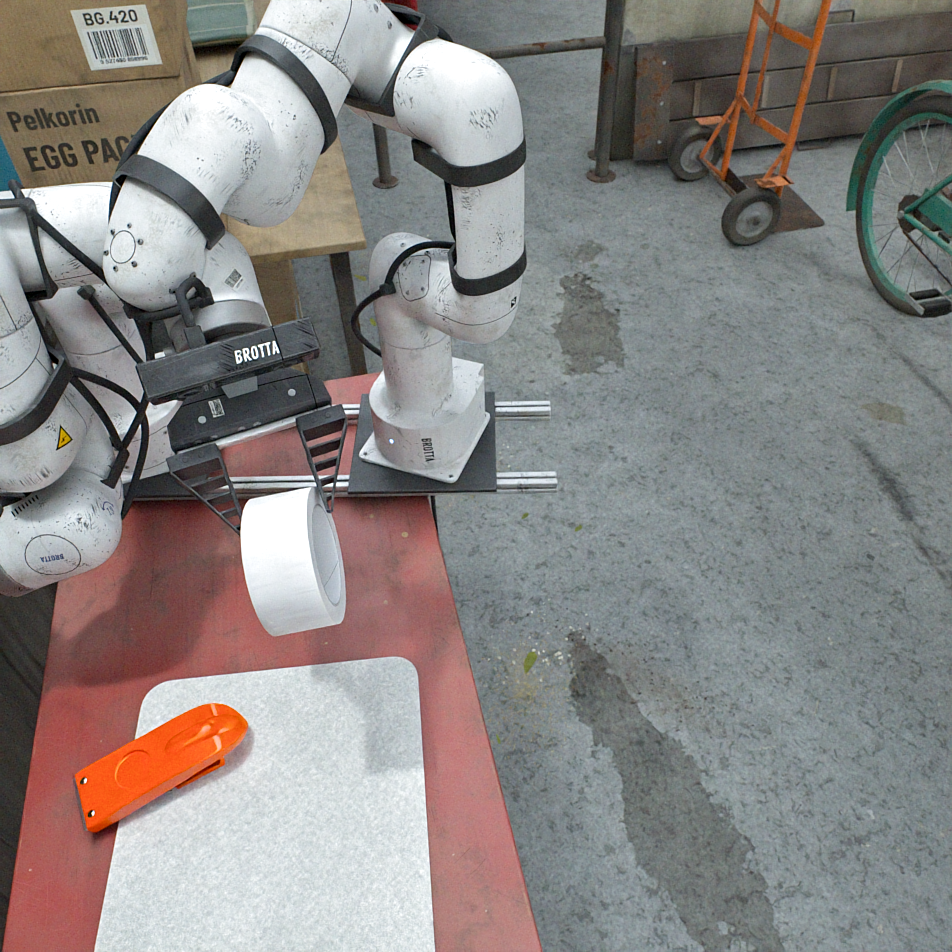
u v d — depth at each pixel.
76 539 0.692
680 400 2.231
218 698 0.824
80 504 0.696
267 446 1.075
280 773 0.770
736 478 2.030
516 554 1.878
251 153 0.594
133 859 0.719
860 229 2.573
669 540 1.899
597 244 2.780
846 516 1.941
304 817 0.742
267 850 0.723
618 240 2.795
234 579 0.929
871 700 1.617
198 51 1.935
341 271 1.412
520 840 1.443
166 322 0.640
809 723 1.585
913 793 1.490
